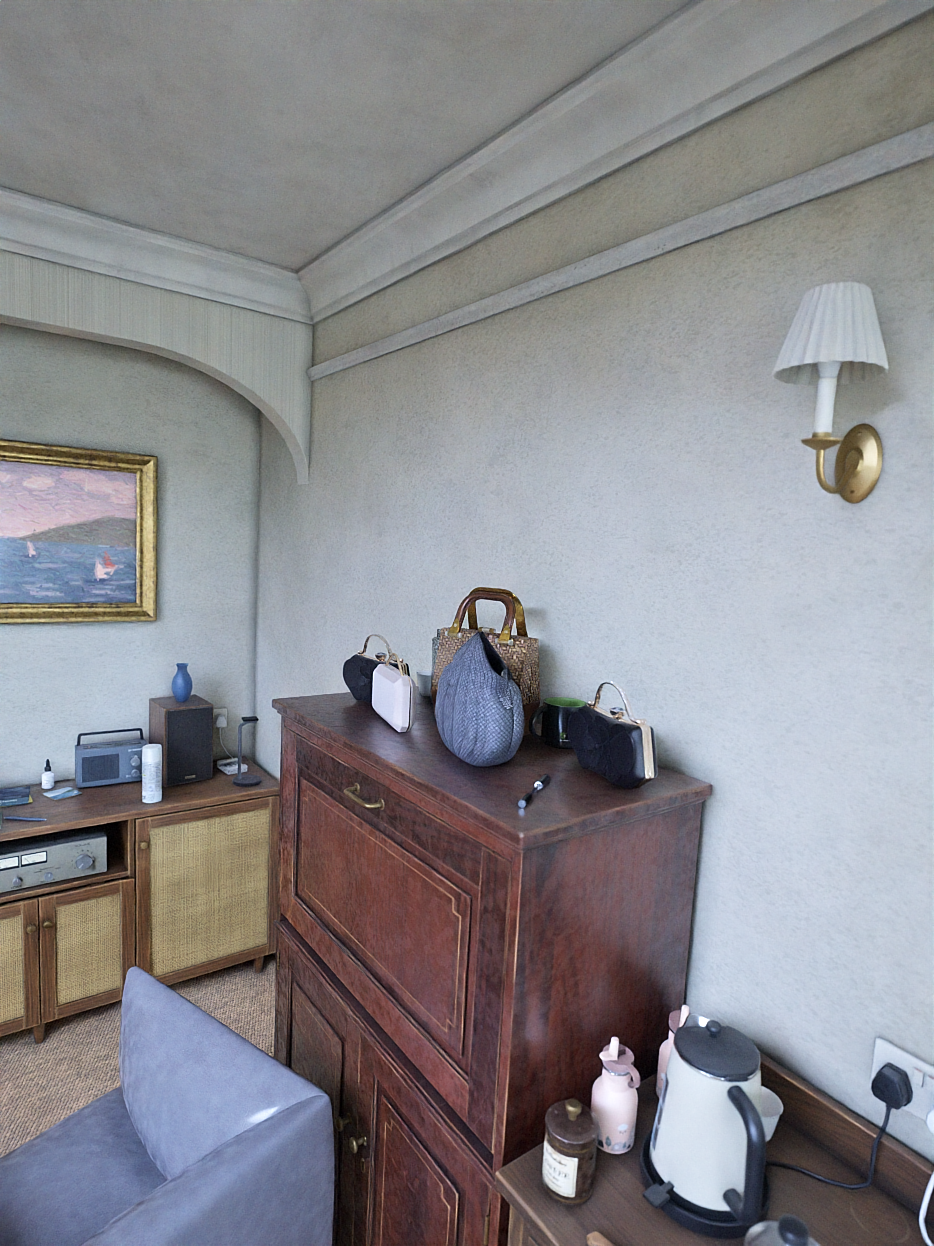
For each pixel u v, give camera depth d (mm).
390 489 2218
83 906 2458
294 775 1718
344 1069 1563
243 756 3201
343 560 2488
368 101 1482
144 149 1715
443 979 1227
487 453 1825
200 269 2336
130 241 2179
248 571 3140
